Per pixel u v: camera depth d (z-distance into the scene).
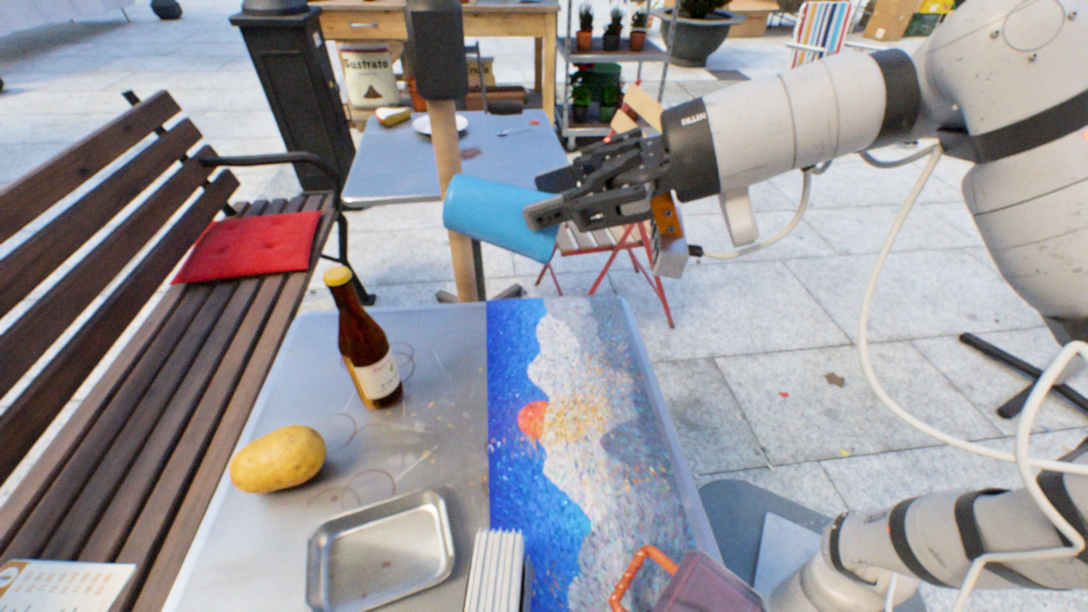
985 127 0.270
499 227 0.381
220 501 0.538
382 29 2.390
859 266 2.197
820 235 2.399
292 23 1.842
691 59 4.769
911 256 2.275
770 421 1.515
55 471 0.866
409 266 2.094
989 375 1.695
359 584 0.477
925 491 1.347
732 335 1.816
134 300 1.090
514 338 0.750
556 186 0.418
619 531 0.523
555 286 2.016
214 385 1.009
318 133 2.163
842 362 1.724
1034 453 1.453
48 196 0.963
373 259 2.126
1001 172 0.277
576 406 0.652
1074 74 0.249
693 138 0.319
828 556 0.642
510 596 0.379
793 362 1.717
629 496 0.555
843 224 2.490
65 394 0.898
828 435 1.481
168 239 1.230
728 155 0.317
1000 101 0.261
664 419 0.642
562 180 0.413
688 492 0.562
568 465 0.582
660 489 0.563
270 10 1.820
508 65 4.701
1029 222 0.277
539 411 0.643
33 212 0.927
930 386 1.649
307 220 1.471
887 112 0.305
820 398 1.593
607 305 0.812
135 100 1.286
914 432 1.499
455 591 0.475
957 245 2.363
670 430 0.629
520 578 0.401
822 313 1.931
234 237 1.353
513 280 2.039
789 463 1.404
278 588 0.472
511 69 4.596
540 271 2.095
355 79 2.734
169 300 1.227
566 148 3.079
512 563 0.398
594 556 0.503
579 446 0.604
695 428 1.486
